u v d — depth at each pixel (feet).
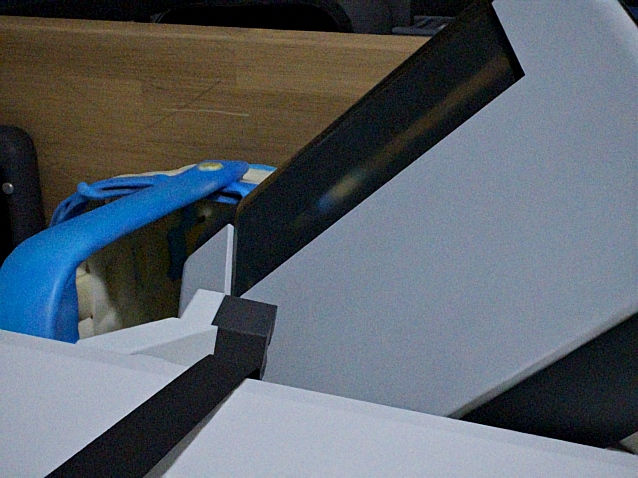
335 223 0.527
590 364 0.341
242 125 1.409
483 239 0.415
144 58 1.422
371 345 0.434
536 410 0.352
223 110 1.410
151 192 0.936
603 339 0.339
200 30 1.418
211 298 0.477
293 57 1.338
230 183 1.047
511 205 0.414
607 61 0.421
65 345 0.333
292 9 4.187
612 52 0.422
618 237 0.353
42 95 1.514
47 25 1.469
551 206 0.393
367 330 0.443
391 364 0.414
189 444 0.281
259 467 0.276
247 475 0.270
